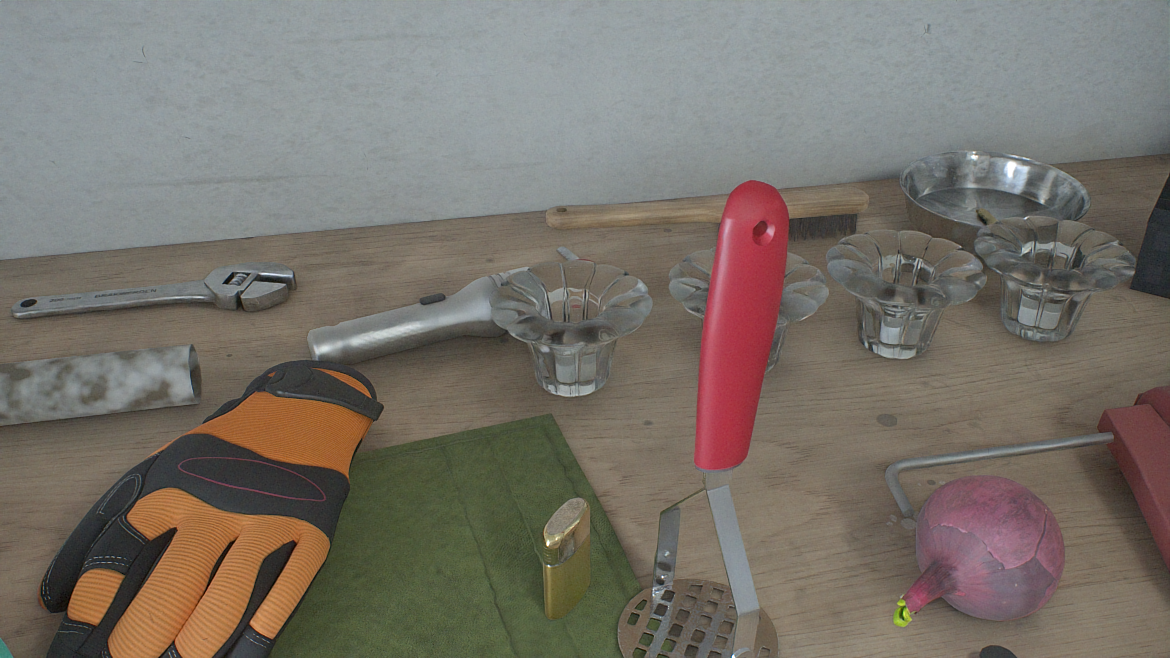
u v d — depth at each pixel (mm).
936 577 549
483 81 924
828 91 987
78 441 716
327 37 882
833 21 953
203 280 867
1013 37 993
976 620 583
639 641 568
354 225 970
